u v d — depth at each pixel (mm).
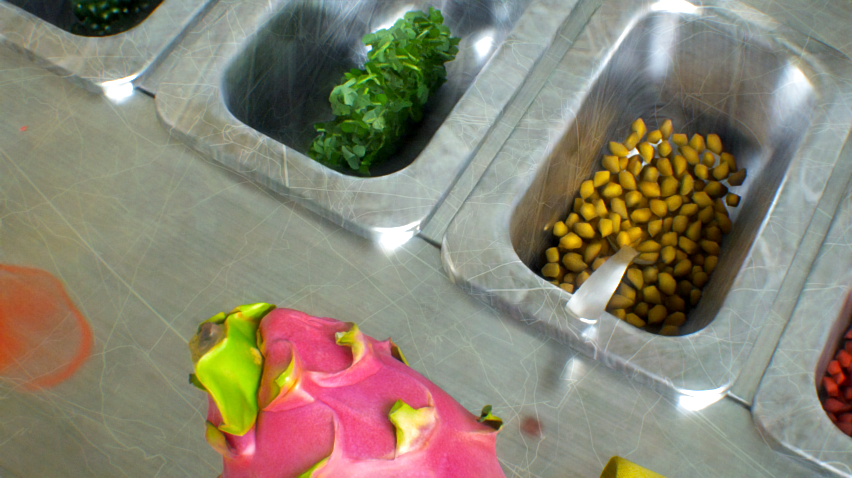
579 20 539
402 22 556
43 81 490
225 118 482
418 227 470
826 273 477
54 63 489
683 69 562
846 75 533
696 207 546
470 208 474
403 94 557
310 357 339
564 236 523
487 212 473
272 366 335
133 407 423
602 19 532
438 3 598
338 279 459
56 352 430
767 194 513
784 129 544
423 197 474
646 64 558
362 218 466
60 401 420
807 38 541
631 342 451
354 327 347
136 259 453
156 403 425
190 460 415
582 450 434
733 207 559
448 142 488
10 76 490
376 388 342
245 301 449
